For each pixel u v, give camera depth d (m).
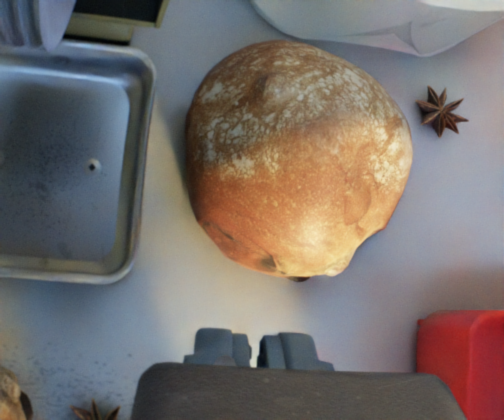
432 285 0.313
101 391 0.227
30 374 0.212
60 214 0.222
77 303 0.226
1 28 0.084
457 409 0.057
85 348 0.226
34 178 0.217
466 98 0.335
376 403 0.055
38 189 0.218
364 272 0.294
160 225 0.247
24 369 0.211
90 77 0.231
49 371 0.216
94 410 0.221
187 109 0.257
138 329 0.238
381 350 0.295
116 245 0.233
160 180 0.249
